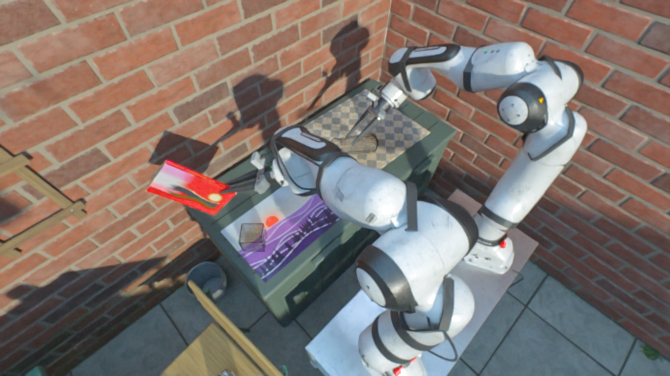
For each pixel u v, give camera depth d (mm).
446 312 470
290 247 1137
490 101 1368
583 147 1205
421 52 909
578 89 725
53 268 1058
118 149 961
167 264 1477
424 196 526
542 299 1640
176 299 1635
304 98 1434
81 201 983
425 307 490
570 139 706
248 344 784
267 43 1103
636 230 1244
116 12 750
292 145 676
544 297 1646
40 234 953
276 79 1240
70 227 1011
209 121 1138
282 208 1227
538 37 1098
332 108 1542
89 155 910
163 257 1422
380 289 441
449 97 1508
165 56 891
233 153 1327
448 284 482
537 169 787
